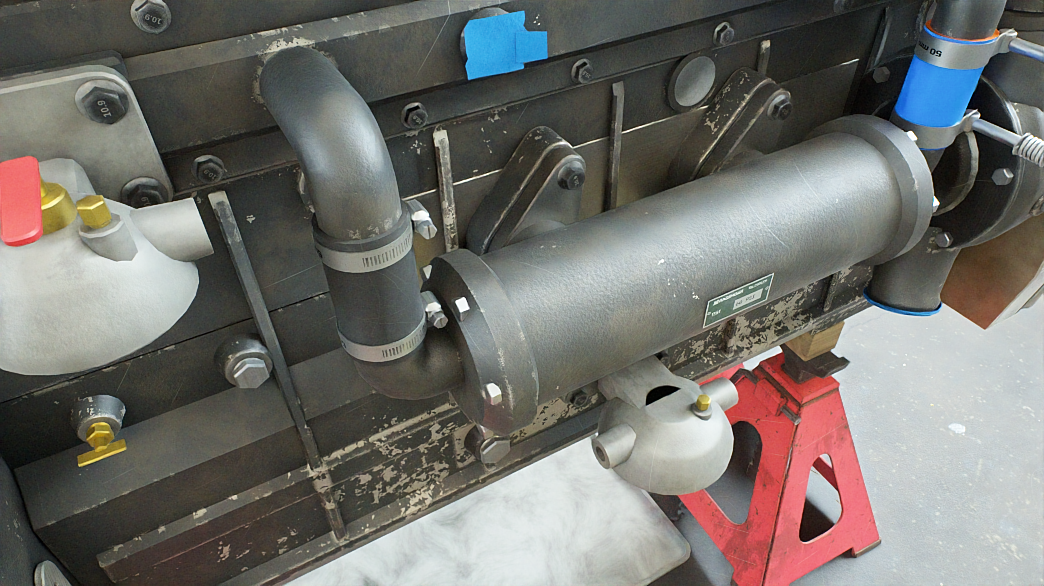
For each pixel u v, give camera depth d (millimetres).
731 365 803
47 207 294
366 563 1081
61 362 299
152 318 313
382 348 403
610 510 1141
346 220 349
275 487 560
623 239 473
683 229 484
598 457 601
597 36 482
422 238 540
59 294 292
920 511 1136
